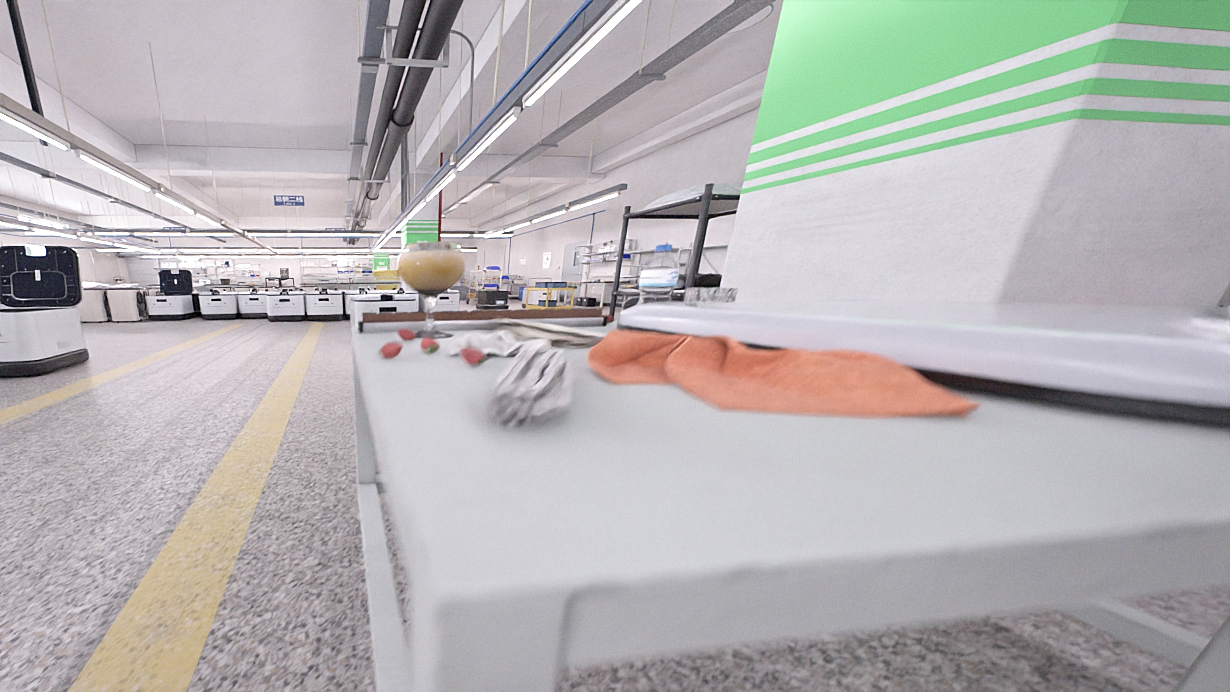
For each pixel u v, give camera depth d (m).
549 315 0.745
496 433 0.221
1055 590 0.135
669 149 7.262
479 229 17.034
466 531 0.134
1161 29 0.801
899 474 0.170
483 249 16.686
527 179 9.024
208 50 4.745
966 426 0.225
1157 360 0.227
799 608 0.123
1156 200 0.915
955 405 0.235
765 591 0.119
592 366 0.358
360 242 18.948
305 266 12.403
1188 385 0.219
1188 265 0.980
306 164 8.265
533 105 6.292
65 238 14.609
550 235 11.429
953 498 0.151
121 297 6.039
